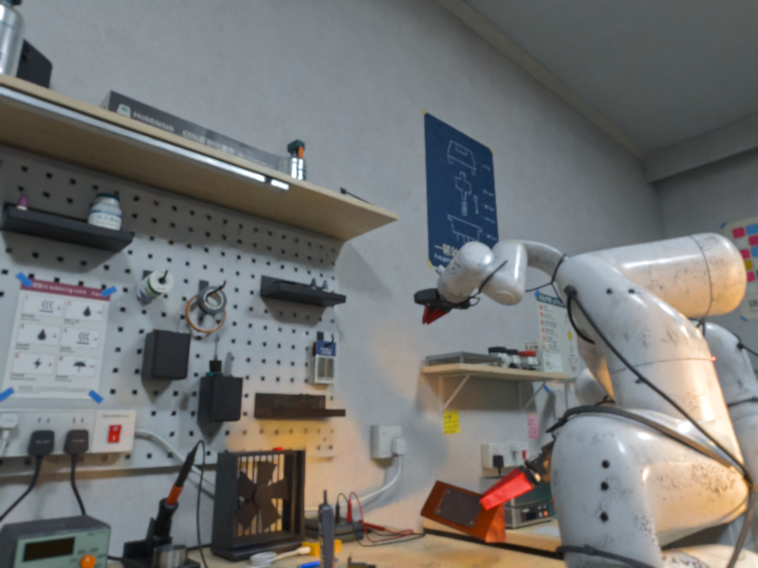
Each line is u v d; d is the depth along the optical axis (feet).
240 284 3.953
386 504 4.544
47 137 3.059
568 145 8.755
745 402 2.921
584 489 1.262
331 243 4.655
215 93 4.242
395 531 3.807
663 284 1.659
